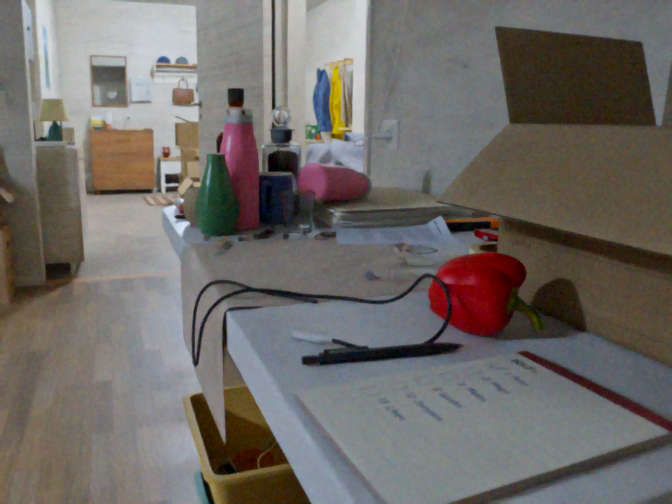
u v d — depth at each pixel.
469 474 0.316
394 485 0.306
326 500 0.340
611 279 0.529
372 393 0.412
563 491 0.314
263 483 1.027
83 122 7.709
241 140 1.047
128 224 5.442
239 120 1.042
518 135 0.616
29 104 3.197
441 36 1.352
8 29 3.078
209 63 3.221
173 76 7.989
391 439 0.351
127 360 2.334
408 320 0.592
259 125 2.695
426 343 0.505
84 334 2.609
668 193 0.413
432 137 1.419
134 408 1.941
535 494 0.311
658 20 0.815
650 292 0.491
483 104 1.218
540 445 0.345
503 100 1.156
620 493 0.312
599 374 0.466
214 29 3.107
